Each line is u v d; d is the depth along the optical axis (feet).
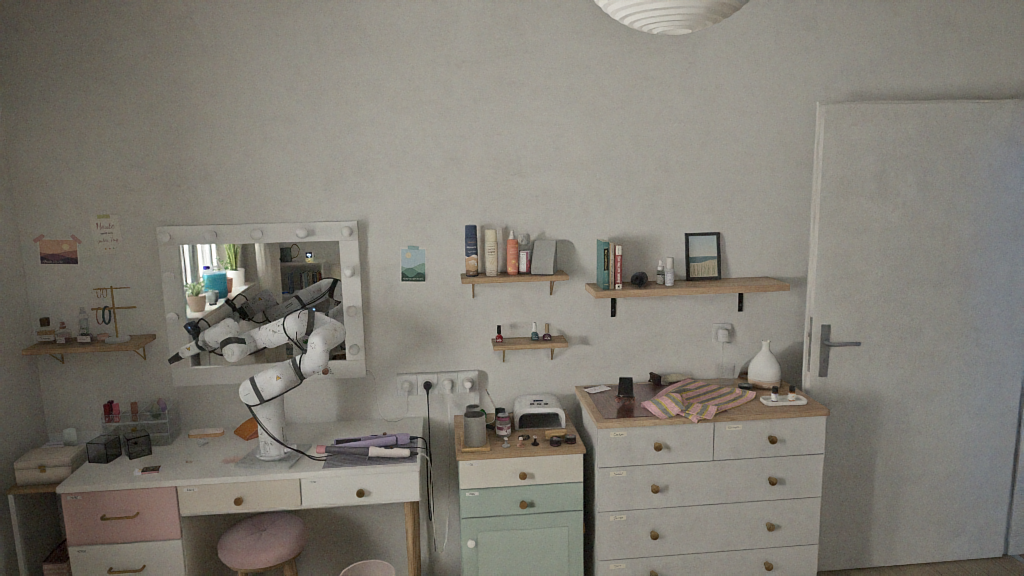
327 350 7.828
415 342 9.639
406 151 9.190
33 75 8.586
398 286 9.483
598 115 9.362
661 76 9.358
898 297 9.579
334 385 9.627
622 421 8.535
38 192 8.821
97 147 8.800
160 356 9.322
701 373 10.144
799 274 10.036
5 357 8.516
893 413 9.874
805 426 8.833
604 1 4.173
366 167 9.173
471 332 9.694
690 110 9.475
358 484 8.185
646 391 9.577
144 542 8.050
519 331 9.761
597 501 8.774
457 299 9.595
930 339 9.736
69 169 8.811
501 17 9.023
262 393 7.911
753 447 8.810
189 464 8.344
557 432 8.832
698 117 9.502
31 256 8.942
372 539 10.068
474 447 8.556
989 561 10.402
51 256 8.962
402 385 9.568
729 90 9.482
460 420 9.580
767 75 9.500
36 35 8.514
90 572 8.040
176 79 8.758
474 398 9.807
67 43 8.564
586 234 9.622
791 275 10.026
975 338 9.803
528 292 9.679
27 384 8.942
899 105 9.117
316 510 9.908
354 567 9.194
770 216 9.844
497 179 9.372
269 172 9.061
